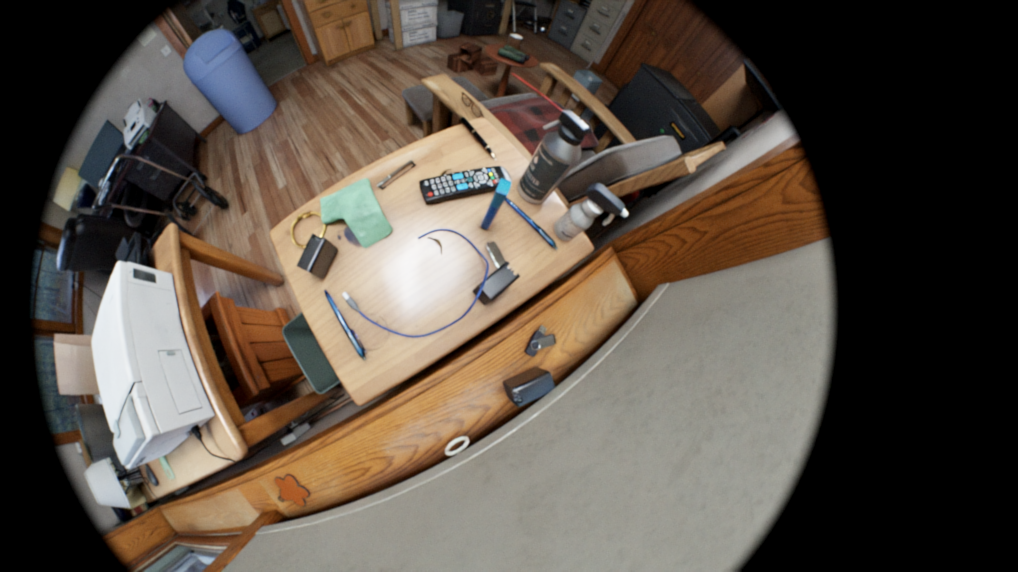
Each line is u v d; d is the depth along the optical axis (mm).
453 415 354
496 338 372
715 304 144
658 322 224
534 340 354
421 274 398
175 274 402
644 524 59
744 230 109
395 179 412
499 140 429
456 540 133
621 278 378
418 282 396
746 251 116
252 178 1222
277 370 830
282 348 953
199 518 299
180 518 287
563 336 367
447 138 427
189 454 353
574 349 365
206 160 1258
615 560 50
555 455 172
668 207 380
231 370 709
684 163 200
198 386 358
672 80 396
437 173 417
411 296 394
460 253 402
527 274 400
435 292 395
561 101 773
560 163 282
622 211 260
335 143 1242
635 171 367
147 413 191
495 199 302
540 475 160
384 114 1269
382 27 1296
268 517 291
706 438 68
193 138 1054
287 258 399
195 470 348
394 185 414
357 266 398
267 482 332
